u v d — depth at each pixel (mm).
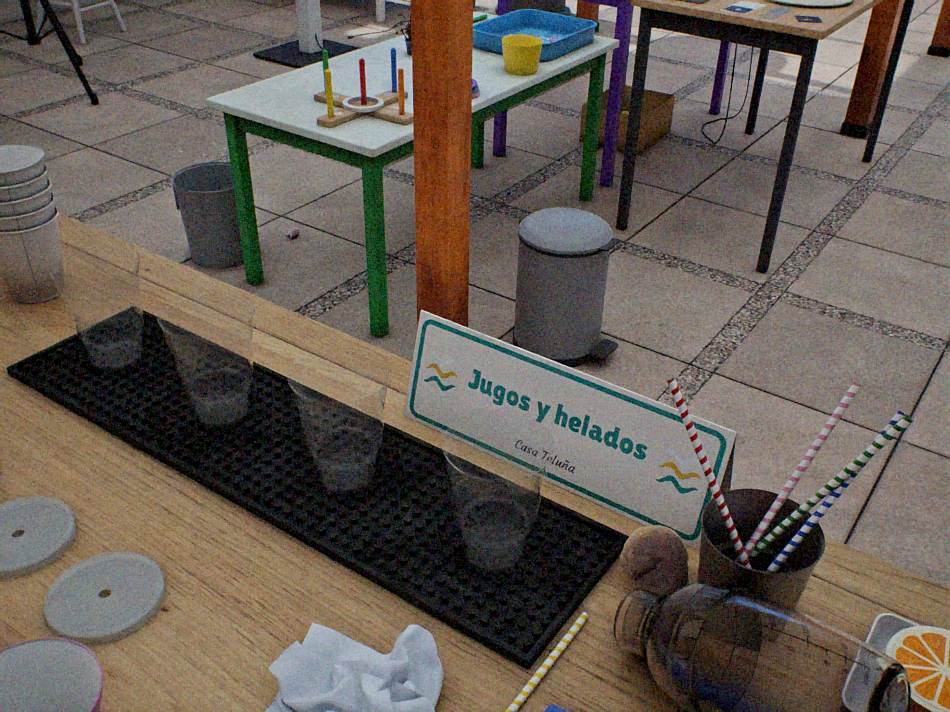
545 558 721
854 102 4092
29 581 690
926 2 6423
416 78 2085
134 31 5182
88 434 834
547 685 629
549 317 2473
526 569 705
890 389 2523
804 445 2309
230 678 626
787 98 4575
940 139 4163
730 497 673
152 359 928
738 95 4589
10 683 537
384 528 743
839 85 4780
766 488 2171
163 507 760
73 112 4087
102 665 631
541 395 786
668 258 3122
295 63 4712
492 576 704
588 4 5357
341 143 2338
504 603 680
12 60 4673
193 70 4636
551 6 5611
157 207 3318
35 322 985
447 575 703
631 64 4968
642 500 756
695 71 4900
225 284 1065
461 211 2271
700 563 658
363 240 3155
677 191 3587
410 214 3337
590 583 695
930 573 1963
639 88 2995
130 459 808
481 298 2858
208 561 713
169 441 824
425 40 2024
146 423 844
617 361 2594
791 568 675
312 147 2464
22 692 544
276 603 681
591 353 2541
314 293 2849
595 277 2432
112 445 823
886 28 3885
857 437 2343
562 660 647
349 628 664
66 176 3514
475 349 811
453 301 2385
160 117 4071
